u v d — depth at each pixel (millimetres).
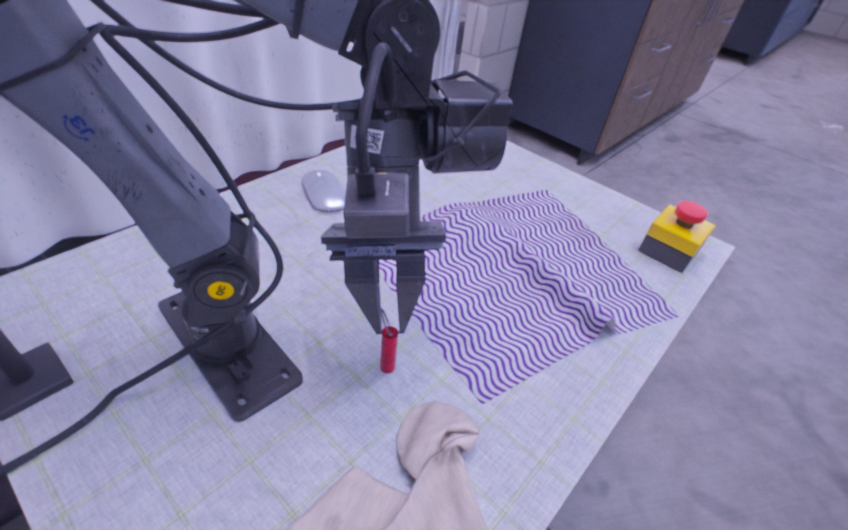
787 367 1549
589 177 2380
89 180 563
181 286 395
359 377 483
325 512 373
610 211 760
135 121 314
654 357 538
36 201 552
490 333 541
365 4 289
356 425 443
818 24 5256
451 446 399
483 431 450
